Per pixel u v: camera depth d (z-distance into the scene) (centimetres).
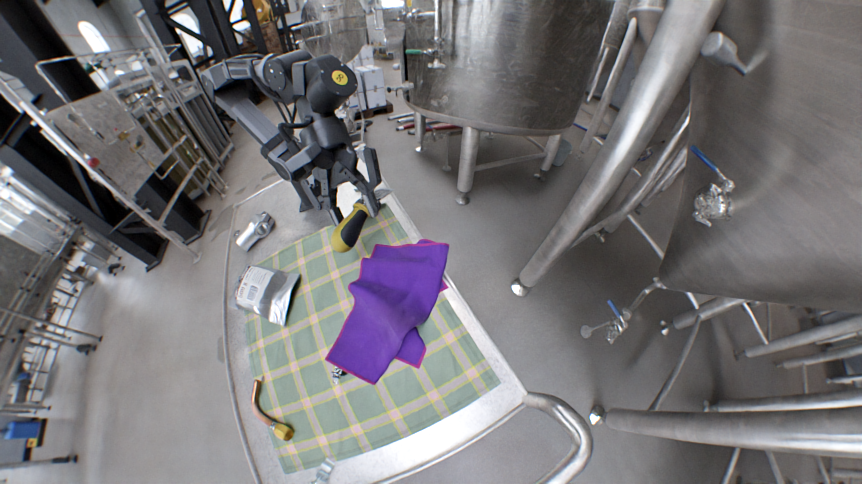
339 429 21.2
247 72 17.8
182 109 118.2
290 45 711.0
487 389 25.7
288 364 25.8
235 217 44.3
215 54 163.4
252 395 20.7
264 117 30.3
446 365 27.8
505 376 26.8
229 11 199.8
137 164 58.0
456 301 33.7
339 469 17.6
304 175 39.0
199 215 153.2
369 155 26.7
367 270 34.2
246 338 27.0
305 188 28.5
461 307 33.1
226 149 231.1
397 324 27.3
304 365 26.2
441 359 28.3
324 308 31.9
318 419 21.6
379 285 33.5
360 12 63.1
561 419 15.8
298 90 19.1
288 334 28.7
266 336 27.9
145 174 67.2
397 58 775.3
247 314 29.6
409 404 24.4
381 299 29.3
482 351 29.1
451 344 29.7
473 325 31.4
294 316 30.6
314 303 32.3
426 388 25.9
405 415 23.4
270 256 37.3
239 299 26.4
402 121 253.6
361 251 38.6
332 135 23.9
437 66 75.7
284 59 16.3
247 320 29.0
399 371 27.1
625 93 411.4
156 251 123.0
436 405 24.4
